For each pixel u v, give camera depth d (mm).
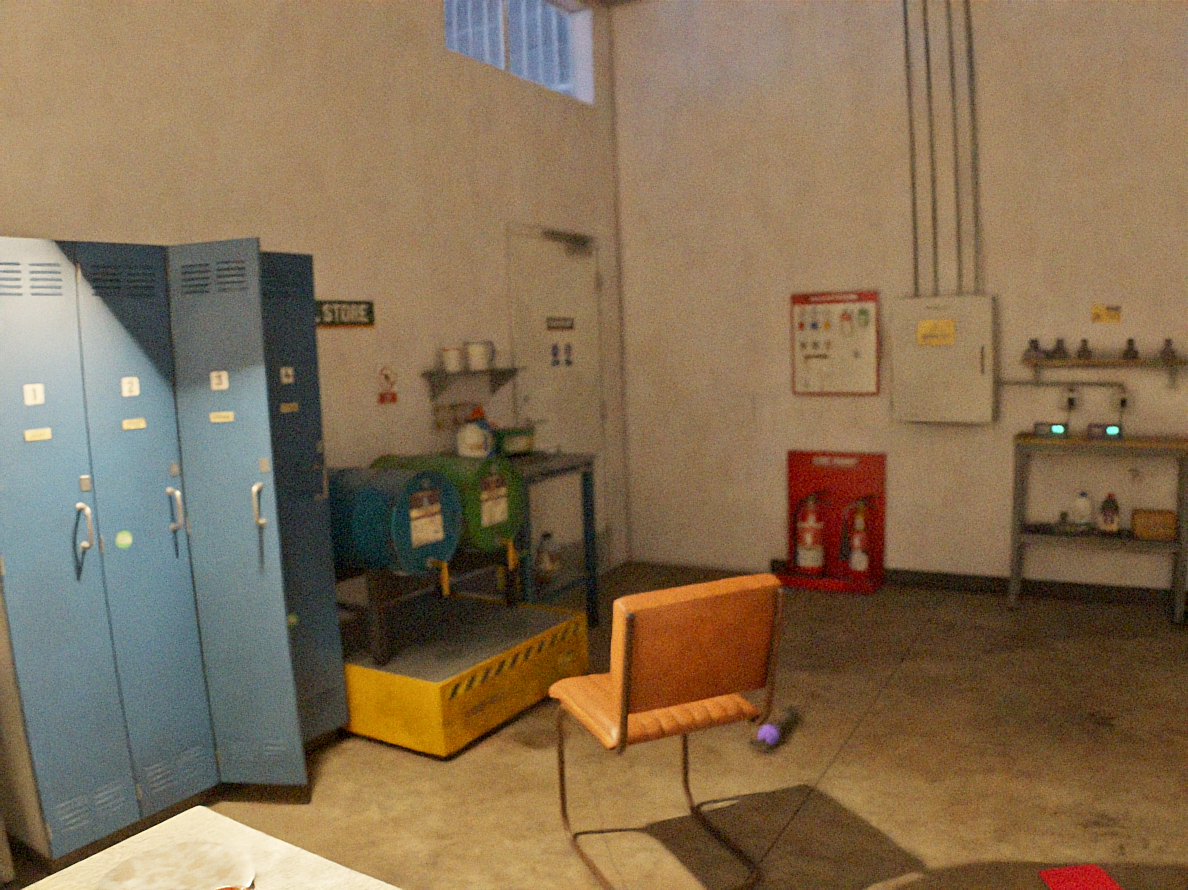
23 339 2191
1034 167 4495
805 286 5244
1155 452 4100
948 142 4702
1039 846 2363
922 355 4774
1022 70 4441
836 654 4084
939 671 3785
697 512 5811
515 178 4828
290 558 3037
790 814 2668
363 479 3365
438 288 4334
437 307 4335
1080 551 4653
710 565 5816
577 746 3232
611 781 2948
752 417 5531
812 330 5240
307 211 3595
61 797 2309
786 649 4191
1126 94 4199
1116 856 2267
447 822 2699
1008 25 4435
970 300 4601
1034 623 4343
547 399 5200
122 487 2473
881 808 2663
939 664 3869
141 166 2921
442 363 4388
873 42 4816
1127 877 2164
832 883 2284
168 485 2609
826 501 5349
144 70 2890
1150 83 4132
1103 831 2400
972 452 4888
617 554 5981
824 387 5252
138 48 2860
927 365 4768
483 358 4411
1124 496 4499
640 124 5624
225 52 3175
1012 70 4467
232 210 3273
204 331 2589
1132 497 4479
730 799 2786
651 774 2987
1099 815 2490
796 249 5238
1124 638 4019
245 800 2835
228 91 3206
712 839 2550
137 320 2488
